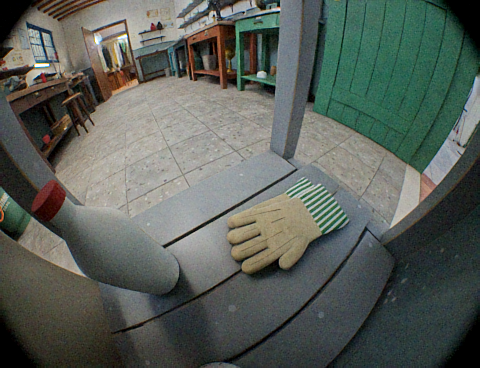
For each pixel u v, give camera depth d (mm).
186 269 246
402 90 528
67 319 95
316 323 170
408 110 560
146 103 1637
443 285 64
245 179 393
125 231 126
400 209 494
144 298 200
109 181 673
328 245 265
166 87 2240
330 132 945
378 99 706
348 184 616
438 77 263
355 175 655
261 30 988
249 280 233
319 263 243
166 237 288
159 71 3474
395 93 581
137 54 2845
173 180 660
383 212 498
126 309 179
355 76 745
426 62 284
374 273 207
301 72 271
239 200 349
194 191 370
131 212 543
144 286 151
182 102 1443
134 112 1441
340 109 992
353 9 416
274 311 194
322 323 168
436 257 115
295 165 452
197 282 230
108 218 117
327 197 304
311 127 981
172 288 215
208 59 1982
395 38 356
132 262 125
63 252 374
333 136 908
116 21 1791
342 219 270
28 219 426
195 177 668
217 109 1213
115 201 580
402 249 197
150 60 3199
